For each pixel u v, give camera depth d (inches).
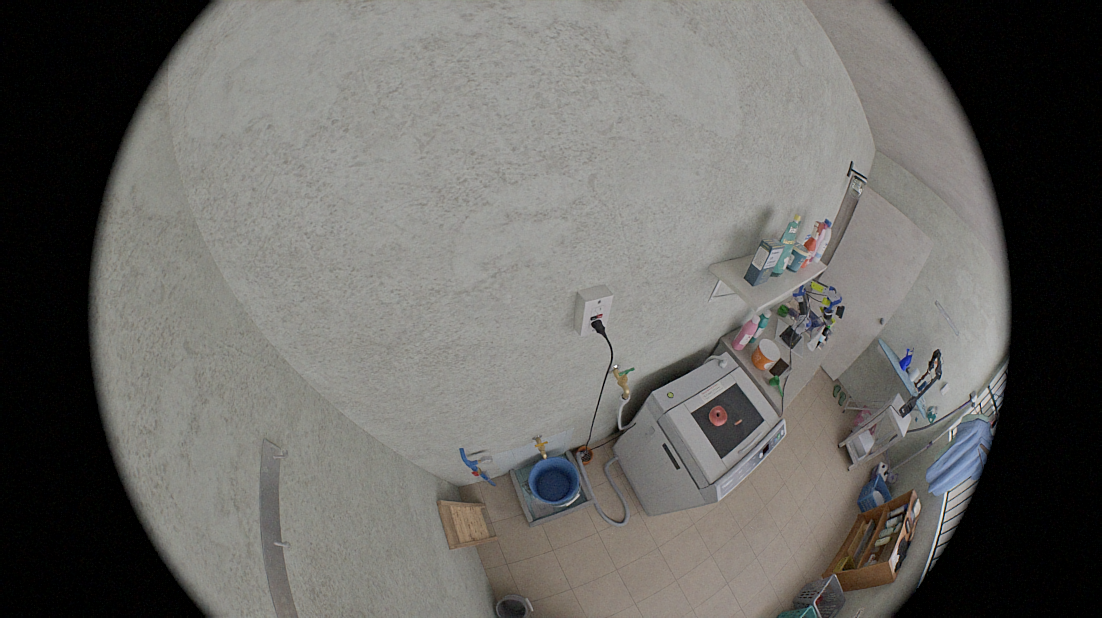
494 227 16.67
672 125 15.29
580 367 33.58
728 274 27.96
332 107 7.60
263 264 10.46
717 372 43.23
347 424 22.87
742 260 30.78
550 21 8.40
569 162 15.31
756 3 6.43
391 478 27.60
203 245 6.41
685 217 22.37
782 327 51.60
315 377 18.16
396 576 15.48
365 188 11.52
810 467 50.12
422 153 11.72
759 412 36.13
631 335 33.09
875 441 42.58
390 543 18.77
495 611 30.34
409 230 14.42
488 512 52.69
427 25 6.71
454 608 20.04
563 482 57.61
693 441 33.95
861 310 56.56
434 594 18.92
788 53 10.35
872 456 33.41
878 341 47.05
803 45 9.04
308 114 7.07
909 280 31.58
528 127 12.88
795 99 14.97
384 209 12.85
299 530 8.50
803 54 10.06
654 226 21.77
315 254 12.29
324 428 18.26
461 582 27.84
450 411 29.74
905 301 36.11
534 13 7.84
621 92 12.70
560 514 49.75
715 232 25.63
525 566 42.68
